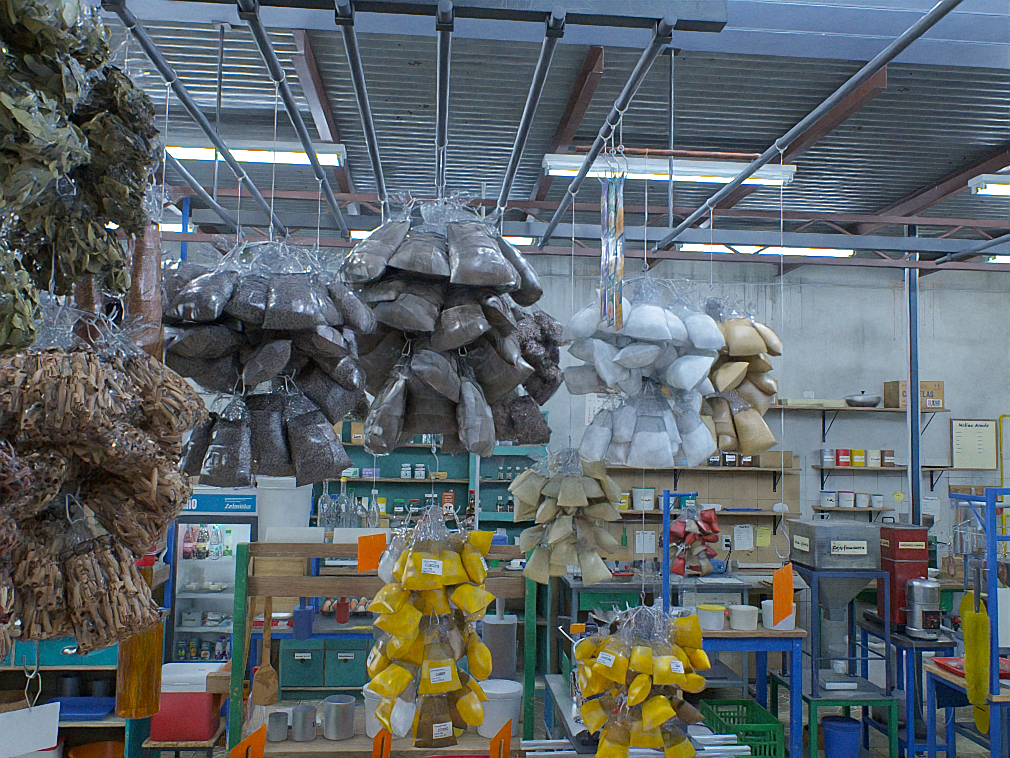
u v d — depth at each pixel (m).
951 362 7.213
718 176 4.245
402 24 3.100
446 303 1.951
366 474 6.539
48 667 4.380
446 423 1.979
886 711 5.033
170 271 1.613
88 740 4.865
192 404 1.241
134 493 1.225
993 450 7.168
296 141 4.378
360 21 3.083
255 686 3.058
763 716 4.971
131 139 1.200
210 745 4.379
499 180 4.987
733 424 2.518
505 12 1.502
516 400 2.546
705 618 4.682
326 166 4.768
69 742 4.856
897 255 6.756
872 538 4.802
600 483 2.418
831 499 6.865
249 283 1.600
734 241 3.212
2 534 0.812
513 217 5.827
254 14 1.464
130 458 1.161
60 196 1.226
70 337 1.408
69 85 0.888
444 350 1.918
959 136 4.112
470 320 1.898
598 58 3.331
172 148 4.033
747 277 7.120
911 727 4.707
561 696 3.070
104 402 1.116
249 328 1.599
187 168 4.855
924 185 4.896
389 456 6.747
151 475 1.217
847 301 7.176
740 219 5.732
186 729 4.396
